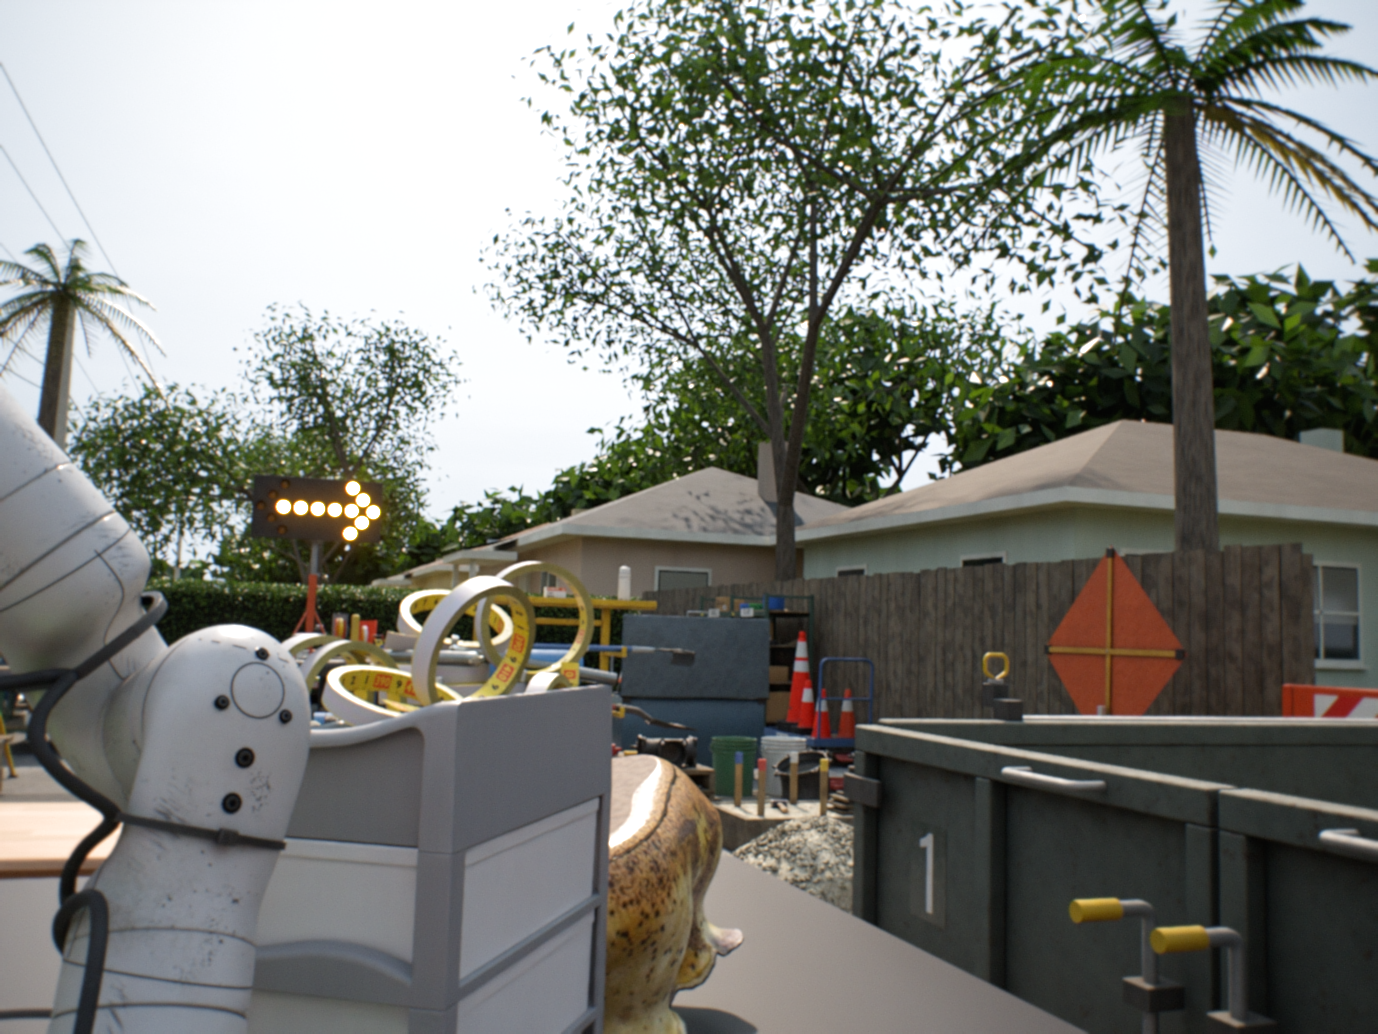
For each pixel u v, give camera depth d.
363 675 0.703
